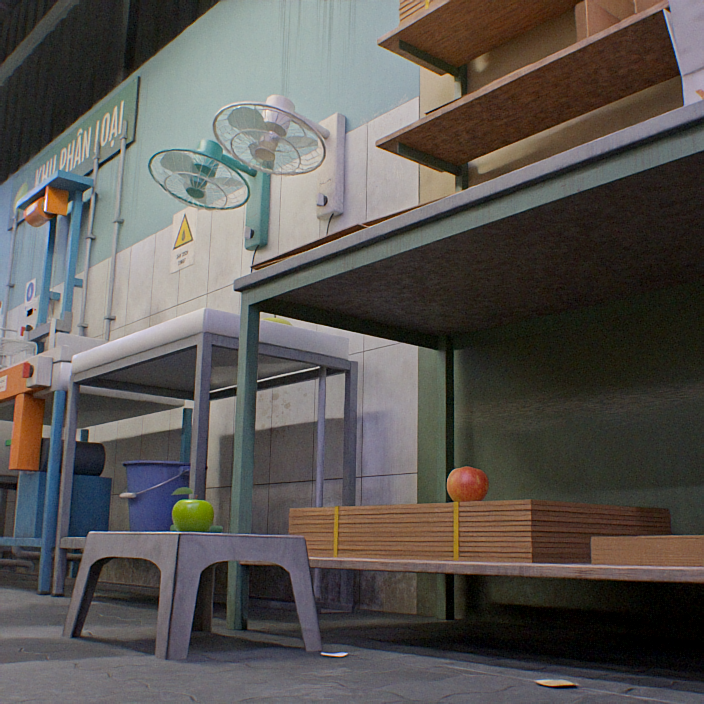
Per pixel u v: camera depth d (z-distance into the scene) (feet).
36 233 17.930
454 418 8.315
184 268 12.822
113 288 14.605
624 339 7.035
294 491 10.021
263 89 11.912
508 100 7.345
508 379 7.888
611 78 6.955
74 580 13.217
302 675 4.162
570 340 7.437
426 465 8.500
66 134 17.494
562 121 7.681
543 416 7.531
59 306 16.327
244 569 6.495
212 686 3.764
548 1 7.730
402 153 8.164
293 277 6.465
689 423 6.498
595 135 7.562
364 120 10.089
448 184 8.869
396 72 9.778
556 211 5.226
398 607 8.492
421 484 8.512
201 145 10.916
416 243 5.504
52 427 10.409
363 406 9.336
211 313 8.121
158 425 12.701
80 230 16.124
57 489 10.879
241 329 6.896
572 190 4.636
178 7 14.946
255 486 10.621
